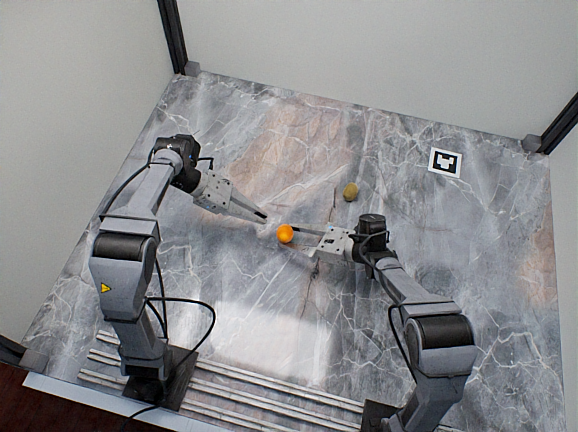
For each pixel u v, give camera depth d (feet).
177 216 3.862
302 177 4.134
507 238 3.895
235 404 3.108
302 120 4.498
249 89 4.690
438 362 1.955
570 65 3.677
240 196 3.359
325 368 3.260
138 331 2.331
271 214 3.914
